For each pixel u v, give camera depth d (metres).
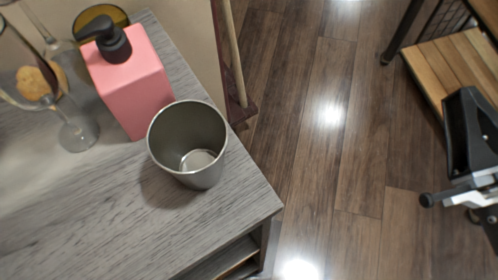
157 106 0.476
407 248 1.326
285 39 1.717
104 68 0.417
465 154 0.348
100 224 0.479
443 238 1.336
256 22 1.763
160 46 0.591
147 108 0.469
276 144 1.505
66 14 0.564
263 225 0.584
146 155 0.516
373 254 1.321
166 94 0.464
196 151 0.510
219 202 0.486
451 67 1.485
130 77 0.415
